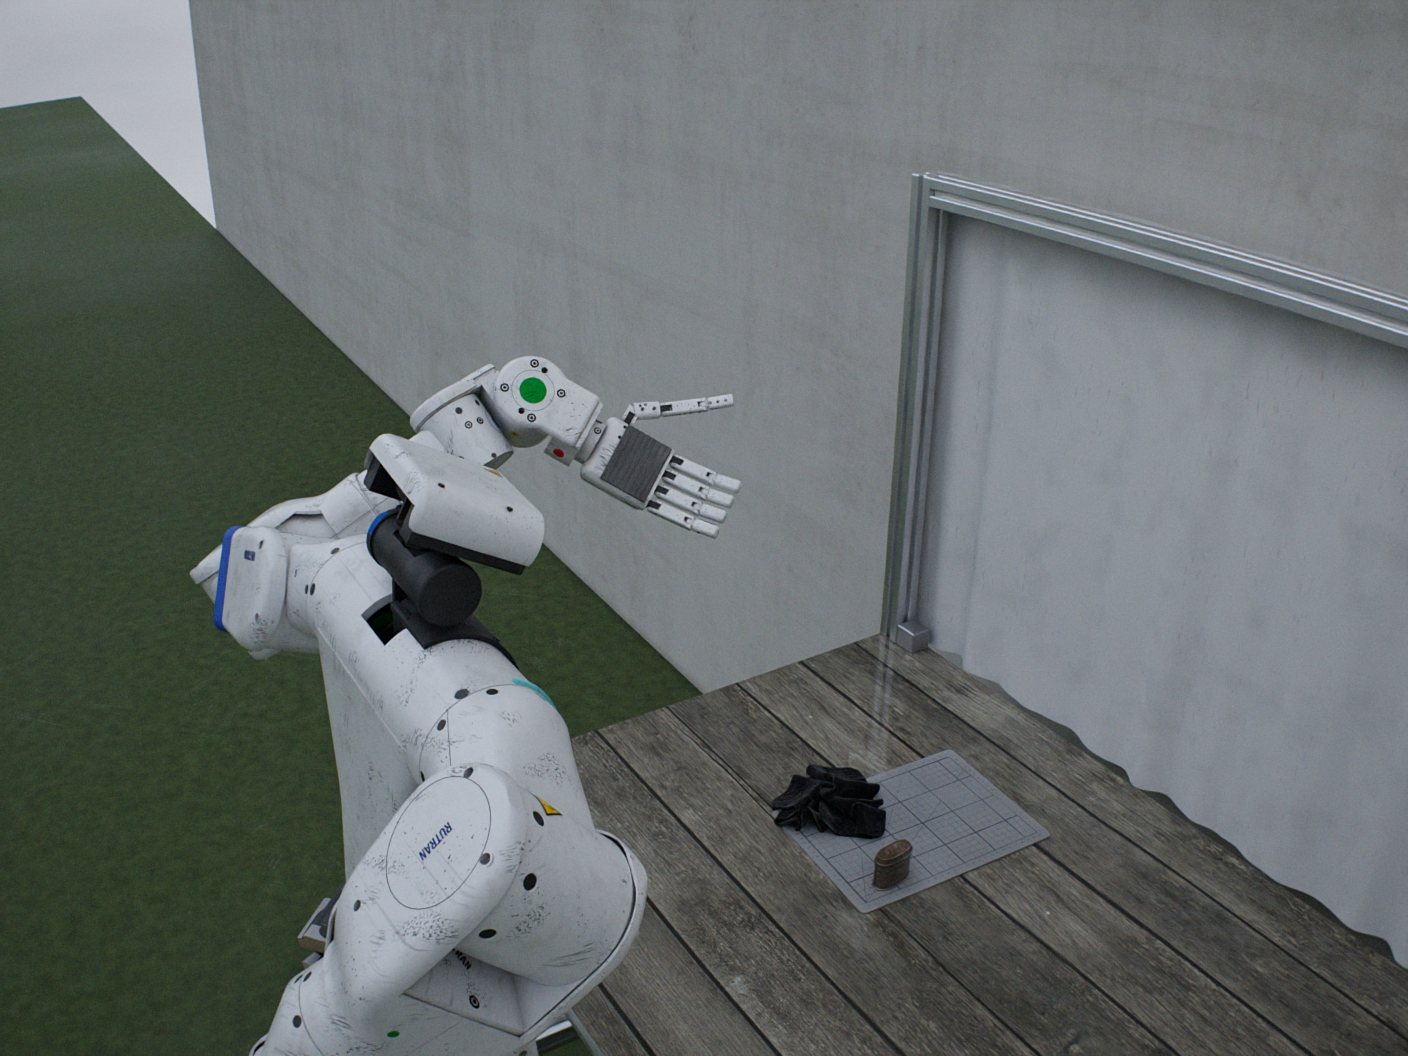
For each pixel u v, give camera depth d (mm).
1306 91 1356
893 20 1959
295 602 987
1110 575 1620
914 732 1770
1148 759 1617
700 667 3188
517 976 762
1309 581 1340
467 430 1310
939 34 1876
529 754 751
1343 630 1308
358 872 713
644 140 2785
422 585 811
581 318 3322
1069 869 1500
